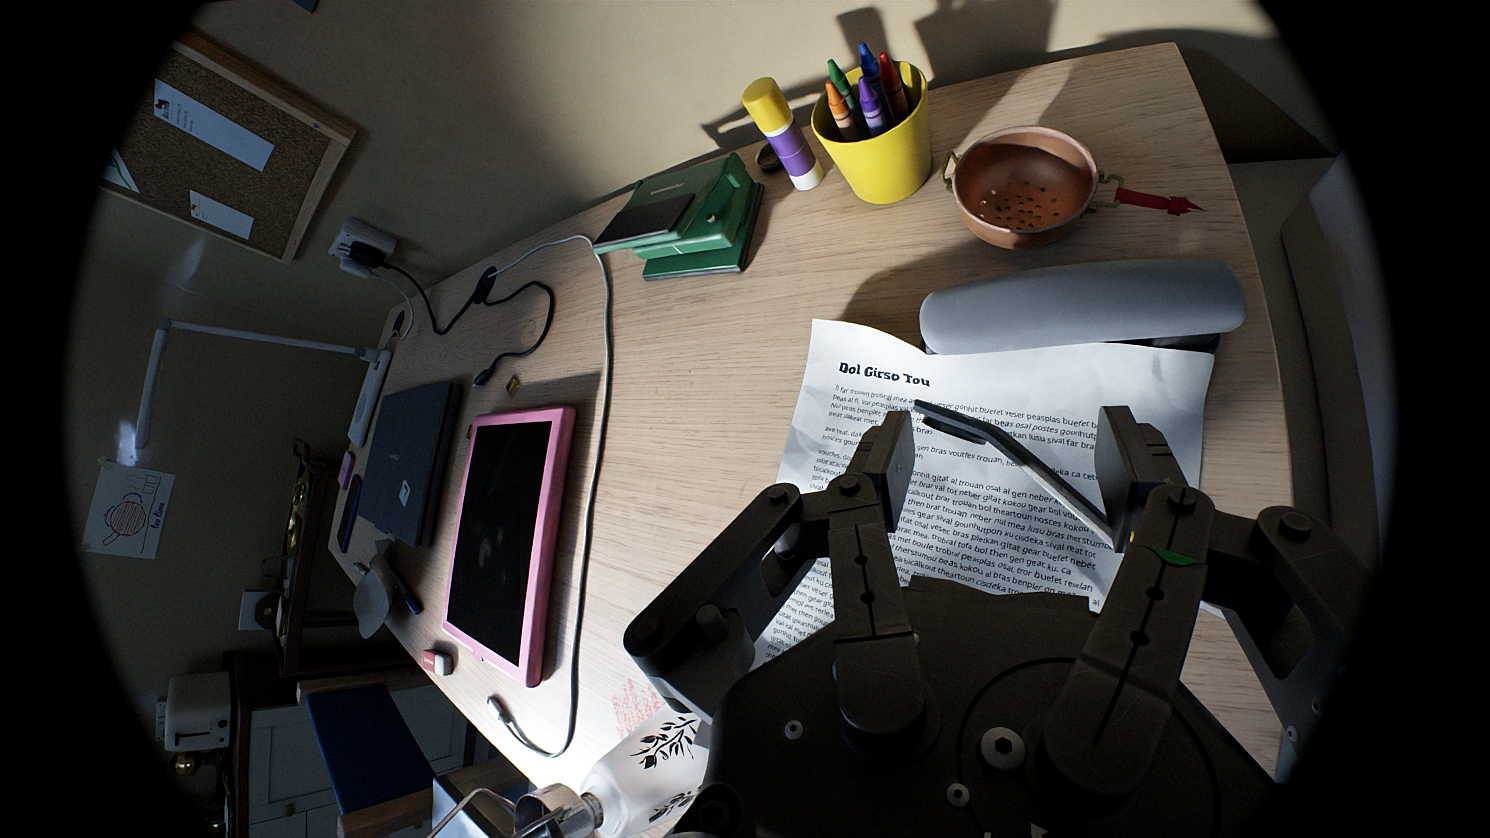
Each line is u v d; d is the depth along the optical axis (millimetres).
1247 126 224
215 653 1027
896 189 252
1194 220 167
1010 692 51
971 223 210
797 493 109
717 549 99
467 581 402
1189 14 175
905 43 257
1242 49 178
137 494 883
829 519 96
